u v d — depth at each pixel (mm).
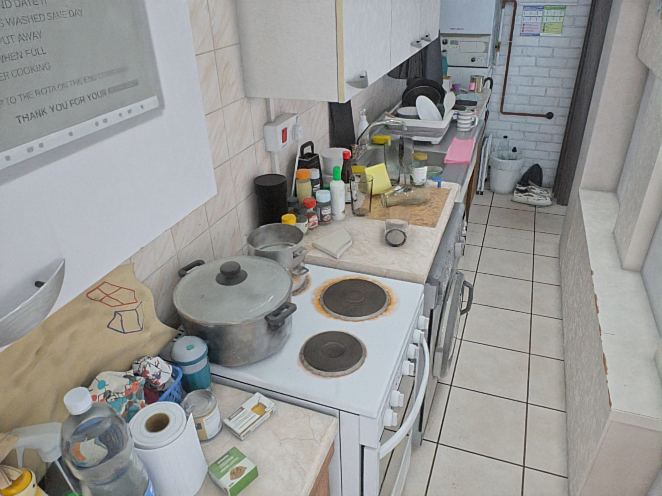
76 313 862
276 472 939
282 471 941
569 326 2358
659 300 1723
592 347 1792
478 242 3383
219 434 1021
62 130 514
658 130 1801
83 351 874
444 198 1854
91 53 531
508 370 2313
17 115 464
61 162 522
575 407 1901
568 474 1805
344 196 1692
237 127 1426
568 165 3651
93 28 529
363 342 1200
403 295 1365
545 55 3676
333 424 1039
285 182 1530
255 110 1507
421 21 2099
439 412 2112
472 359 2388
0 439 690
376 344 1192
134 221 645
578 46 3565
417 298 1352
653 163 1805
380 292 1364
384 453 1127
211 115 1295
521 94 3882
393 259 1486
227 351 1090
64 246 544
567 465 1851
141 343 992
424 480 1831
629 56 2367
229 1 1285
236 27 1336
